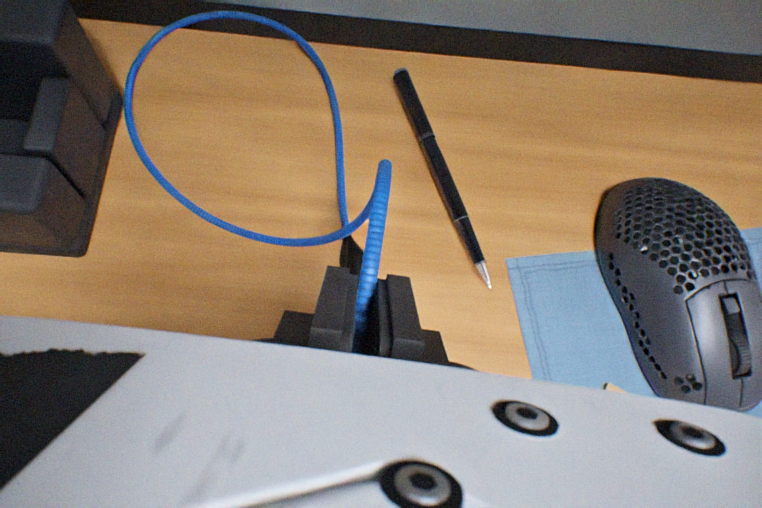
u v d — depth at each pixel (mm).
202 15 333
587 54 461
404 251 296
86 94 270
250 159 307
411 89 318
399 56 339
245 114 316
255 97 321
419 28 443
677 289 293
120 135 306
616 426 50
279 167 307
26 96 269
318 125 318
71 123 254
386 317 106
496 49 460
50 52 240
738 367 258
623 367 283
